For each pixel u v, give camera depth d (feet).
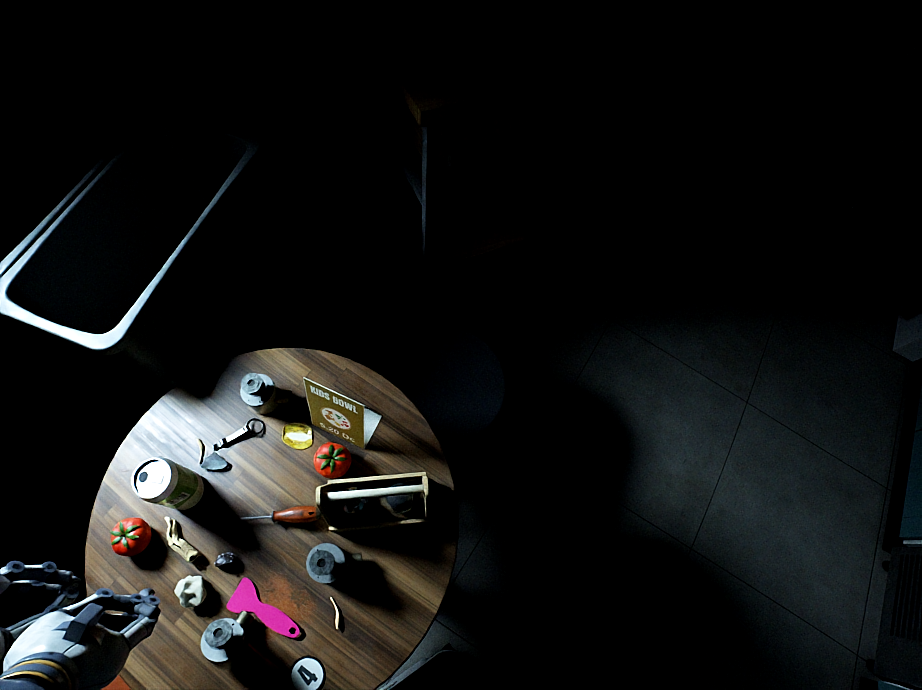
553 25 3.138
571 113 3.119
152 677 2.006
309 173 6.633
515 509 4.786
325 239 6.128
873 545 4.772
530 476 4.945
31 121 3.010
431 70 2.800
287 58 7.858
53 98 3.071
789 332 5.955
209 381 2.670
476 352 3.914
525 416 5.236
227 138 2.985
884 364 5.833
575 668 4.144
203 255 2.797
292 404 2.644
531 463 5.007
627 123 6.699
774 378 5.632
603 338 5.728
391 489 2.075
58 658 1.193
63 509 4.457
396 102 3.358
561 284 6.037
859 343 5.956
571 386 5.425
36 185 3.186
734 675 4.162
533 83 2.804
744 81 5.268
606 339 5.725
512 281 5.023
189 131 3.034
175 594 2.167
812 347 5.875
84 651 1.261
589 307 5.911
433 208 3.415
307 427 2.586
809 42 5.393
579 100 3.038
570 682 4.089
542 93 2.866
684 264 6.327
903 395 5.639
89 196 2.707
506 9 3.195
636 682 4.108
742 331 5.909
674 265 6.306
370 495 2.059
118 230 3.004
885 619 4.222
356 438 2.495
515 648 4.202
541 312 5.834
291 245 6.058
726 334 5.872
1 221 3.036
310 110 7.249
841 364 5.788
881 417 5.478
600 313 5.883
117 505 2.328
